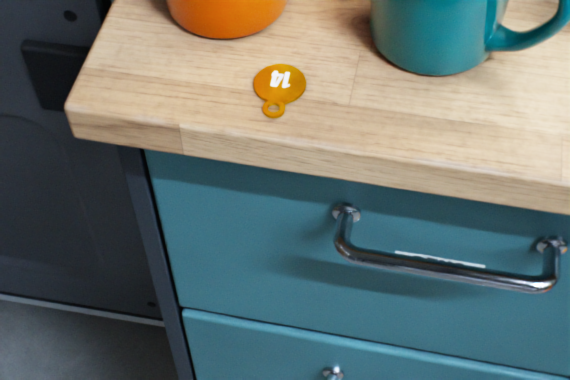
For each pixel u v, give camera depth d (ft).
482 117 1.539
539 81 1.589
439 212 1.746
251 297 2.205
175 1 1.629
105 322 4.536
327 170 1.560
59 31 2.749
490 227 1.750
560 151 1.490
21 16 2.726
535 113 1.543
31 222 3.835
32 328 4.522
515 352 2.147
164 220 1.993
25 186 3.601
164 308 2.377
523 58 1.625
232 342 2.445
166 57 1.643
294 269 2.048
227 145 1.563
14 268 4.160
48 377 4.356
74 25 2.713
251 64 1.628
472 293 1.967
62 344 4.464
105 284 4.110
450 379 2.344
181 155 1.774
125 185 3.390
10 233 3.954
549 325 2.009
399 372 2.375
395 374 2.390
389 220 1.805
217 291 2.218
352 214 1.787
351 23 1.690
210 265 2.117
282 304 2.201
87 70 1.626
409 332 2.179
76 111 1.578
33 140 3.321
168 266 2.204
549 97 1.565
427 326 2.134
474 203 1.698
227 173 1.791
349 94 1.578
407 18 1.500
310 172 1.576
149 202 1.958
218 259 2.085
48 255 4.055
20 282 4.270
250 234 1.964
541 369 2.189
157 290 2.299
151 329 4.507
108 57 1.646
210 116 1.552
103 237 3.753
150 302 4.169
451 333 2.137
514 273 1.696
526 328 2.042
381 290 2.041
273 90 1.579
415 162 1.492
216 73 1.616
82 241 3.885
